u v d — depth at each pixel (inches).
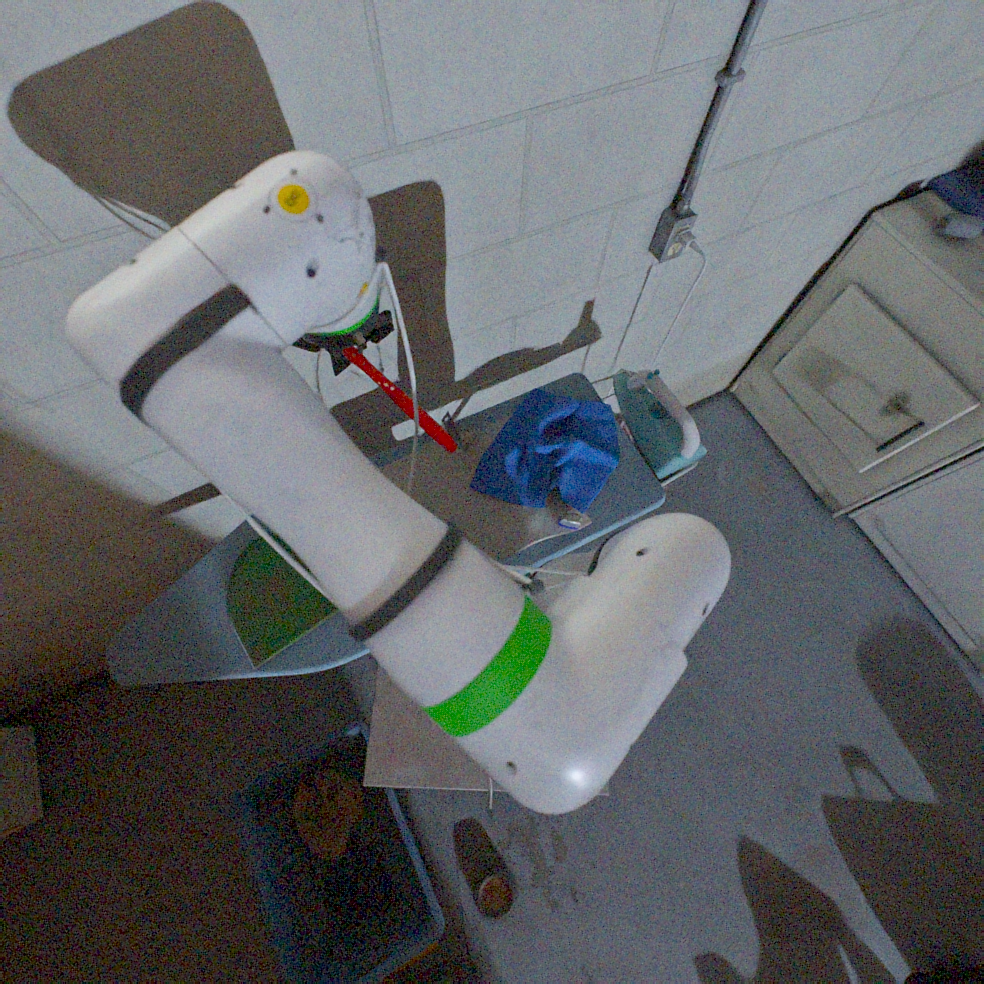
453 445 28.87
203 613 35.75
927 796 61.80
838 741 64.11
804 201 46.39
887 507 69.38
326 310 14.94
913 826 60.45
